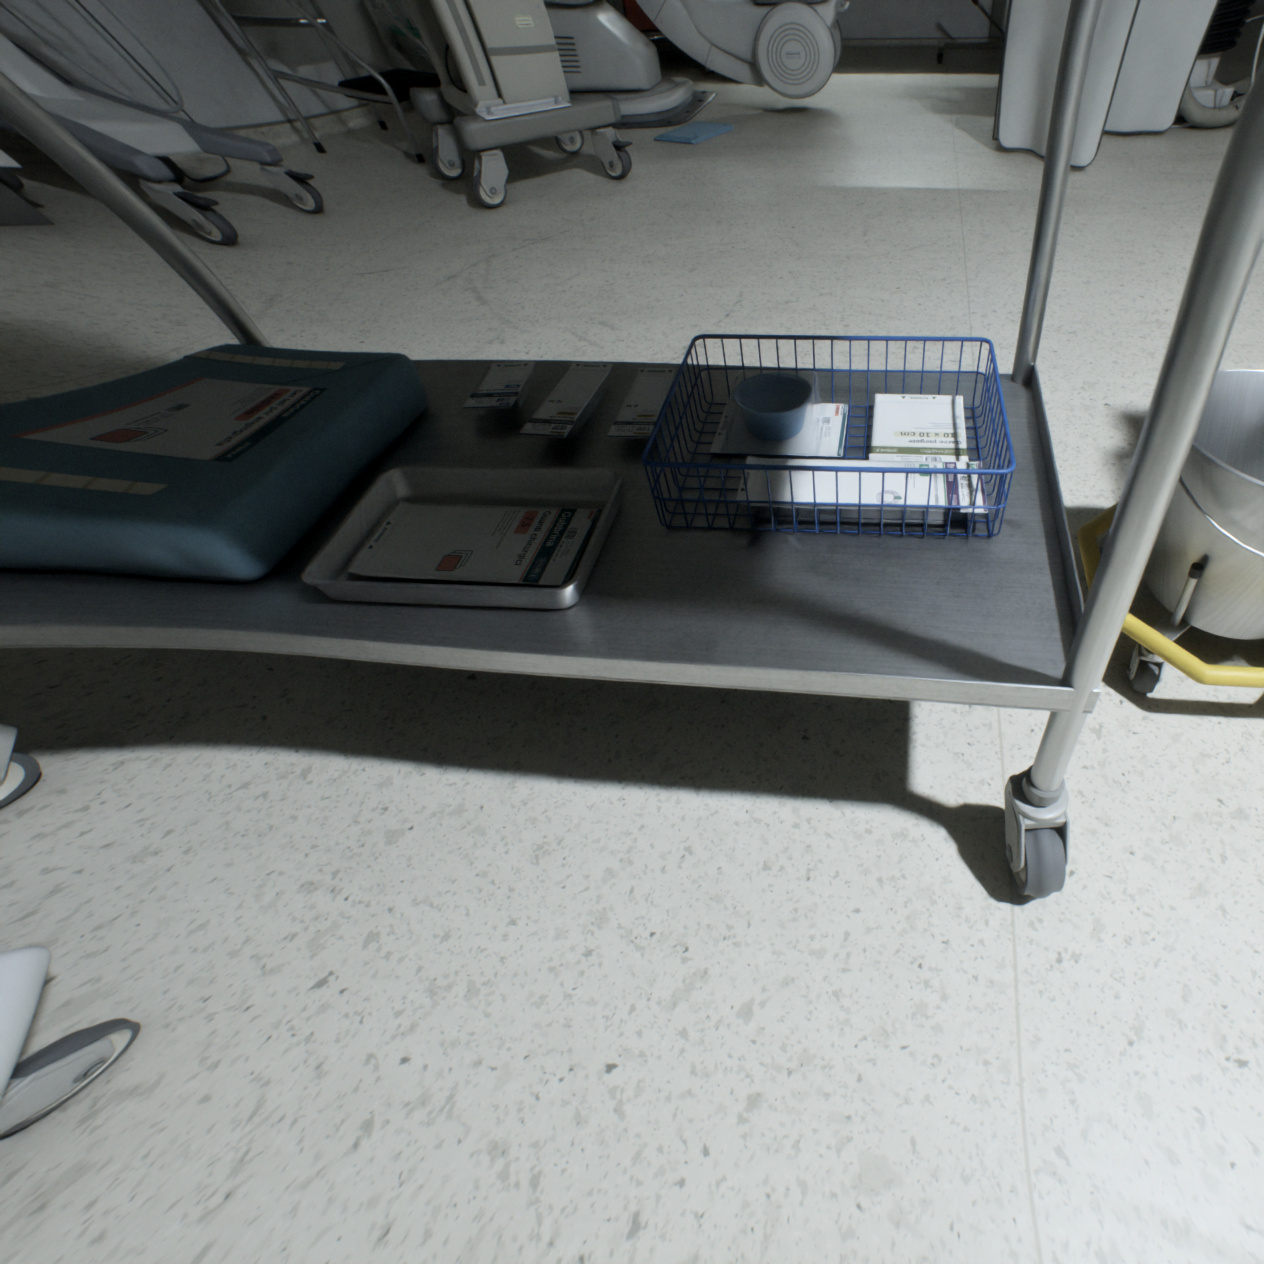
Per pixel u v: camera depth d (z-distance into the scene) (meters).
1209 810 0.898
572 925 0.817
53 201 2.406
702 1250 0.624
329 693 1.058
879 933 0.806
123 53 2.850
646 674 0.680
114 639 0.727
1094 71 2.582
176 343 1.871
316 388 0.930
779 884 0.848
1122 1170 0.652
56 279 2.050
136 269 2.161
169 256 1.064
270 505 0.789
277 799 0.934
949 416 0.971
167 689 1.072
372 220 2.610
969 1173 0.649
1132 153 3.021
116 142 2.275
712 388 1.071
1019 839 0.778
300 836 0.897
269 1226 0.674
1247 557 0.870
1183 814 0.895
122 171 2.687
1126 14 2.449
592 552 0.780
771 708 1.024
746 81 3.520
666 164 2.994
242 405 0.900
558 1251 0.632
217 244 2.363
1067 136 0.828
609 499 0.822
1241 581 0.900
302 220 2.587
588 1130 0.677
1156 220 2.414
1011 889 0.837
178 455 0.818
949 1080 0.699
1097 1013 0.738
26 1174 0.732
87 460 0.805
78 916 0.860
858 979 0.771
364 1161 0.683
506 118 2.509
